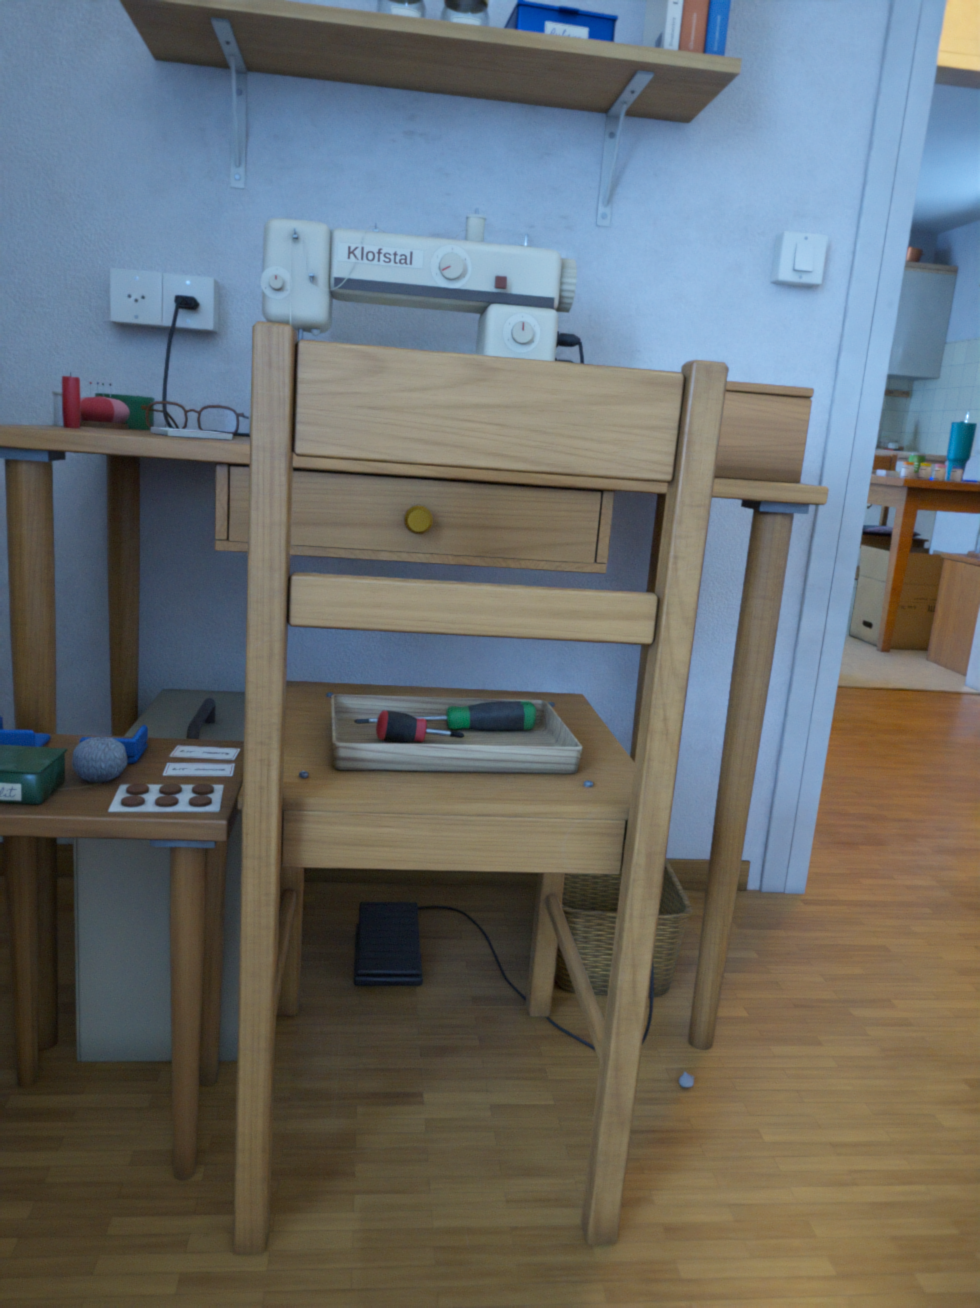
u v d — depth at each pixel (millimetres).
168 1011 1187
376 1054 1247
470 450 783
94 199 1432
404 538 1095
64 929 1488
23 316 1457
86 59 1391
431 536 1098
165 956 1170
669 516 817
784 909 1735
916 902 1804
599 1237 969
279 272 1234
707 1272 953
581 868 907
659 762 856
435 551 1102
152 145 1424
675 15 1276
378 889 1694
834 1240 1005
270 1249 942
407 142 1459
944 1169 1119
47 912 1169
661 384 787
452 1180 1046
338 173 1459
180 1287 893
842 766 2582
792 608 1689
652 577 1582
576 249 1519
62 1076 1162
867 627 4566
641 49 1265
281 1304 884
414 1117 1137
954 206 6085
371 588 801
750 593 1175
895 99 1508
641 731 868
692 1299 922
